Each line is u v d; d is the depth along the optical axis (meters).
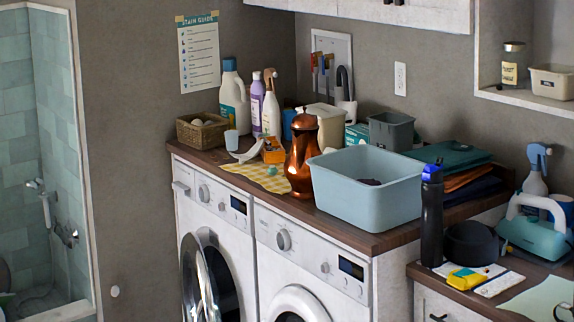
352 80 3.427
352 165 2.662
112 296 3.409
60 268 3.902
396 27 3.132
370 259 2.309
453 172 2.497
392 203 2.325
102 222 3.327
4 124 3.774
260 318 2.956
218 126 3.278
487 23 2.374
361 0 2.794
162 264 3.535
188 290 3.405
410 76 3.103
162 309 3.571
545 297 2.079
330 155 2.602
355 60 3.398
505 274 2.221
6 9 3.686
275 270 2.802
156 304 3.548
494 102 2.734
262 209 2.806
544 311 2.007
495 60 2.422
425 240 2.285
